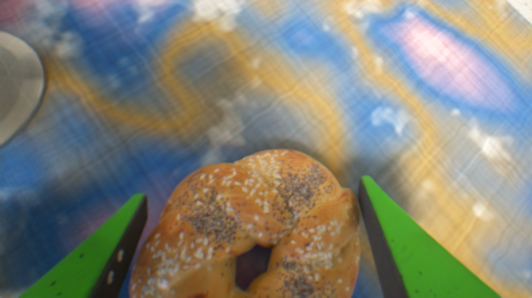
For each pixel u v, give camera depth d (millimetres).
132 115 195
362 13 260
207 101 207
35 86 186
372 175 209
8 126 175
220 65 219
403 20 265
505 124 245
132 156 186
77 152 181
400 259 138
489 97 252
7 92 180
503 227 213
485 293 125
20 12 206
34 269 158
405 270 133
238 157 197
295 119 214
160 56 213
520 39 283
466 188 219
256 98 214
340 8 257
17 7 207
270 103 215
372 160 213
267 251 181
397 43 255
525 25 291
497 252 206
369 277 186
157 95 202
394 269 135
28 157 176
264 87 219
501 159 233
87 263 130
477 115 243
